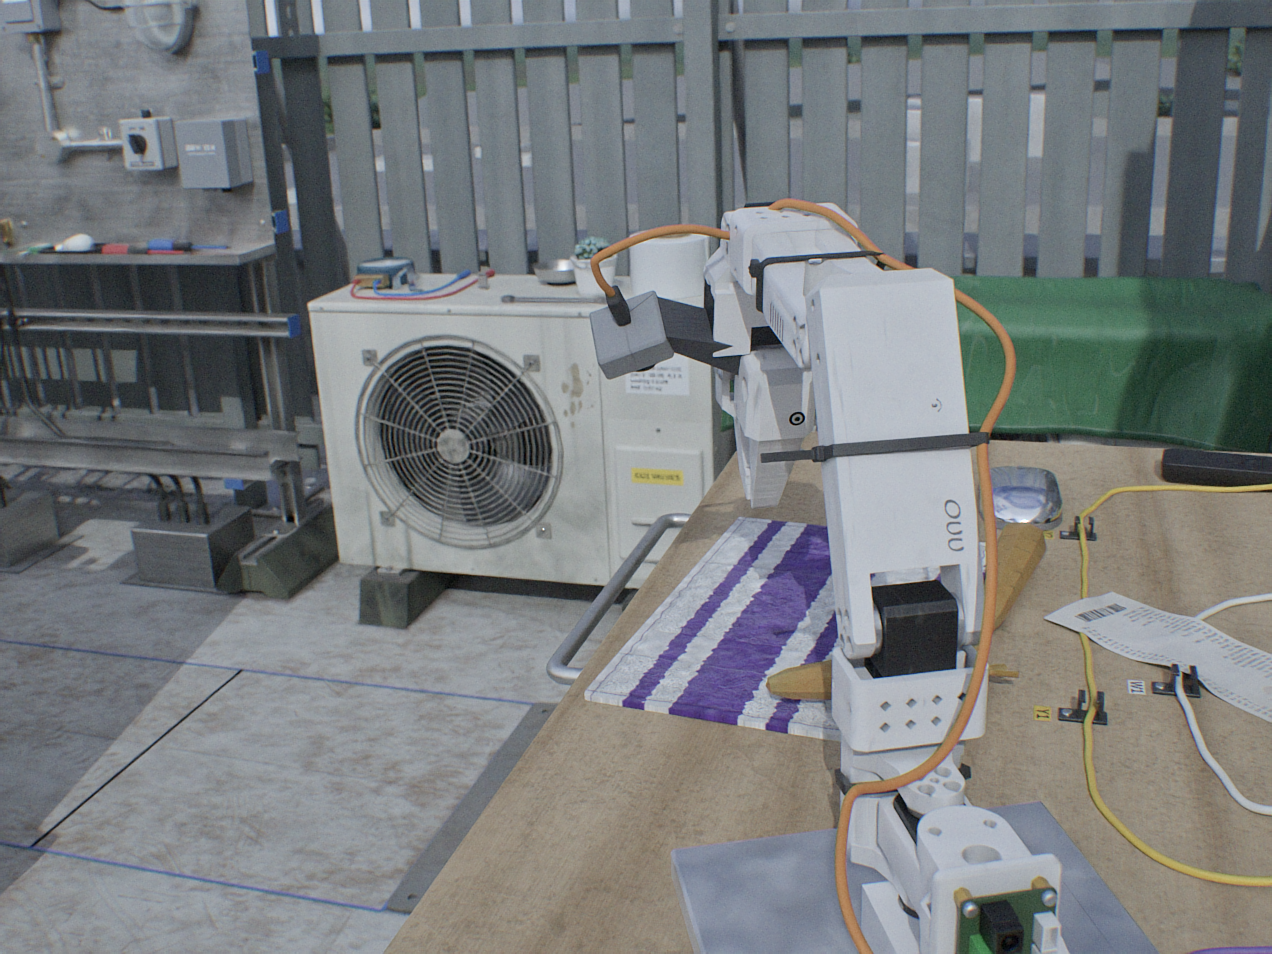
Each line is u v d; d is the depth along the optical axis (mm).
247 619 2777
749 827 630
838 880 473
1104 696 730
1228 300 2234
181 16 2605
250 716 2386
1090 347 2169
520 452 2814
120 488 3605
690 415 2452
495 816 647
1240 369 2103
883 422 497
